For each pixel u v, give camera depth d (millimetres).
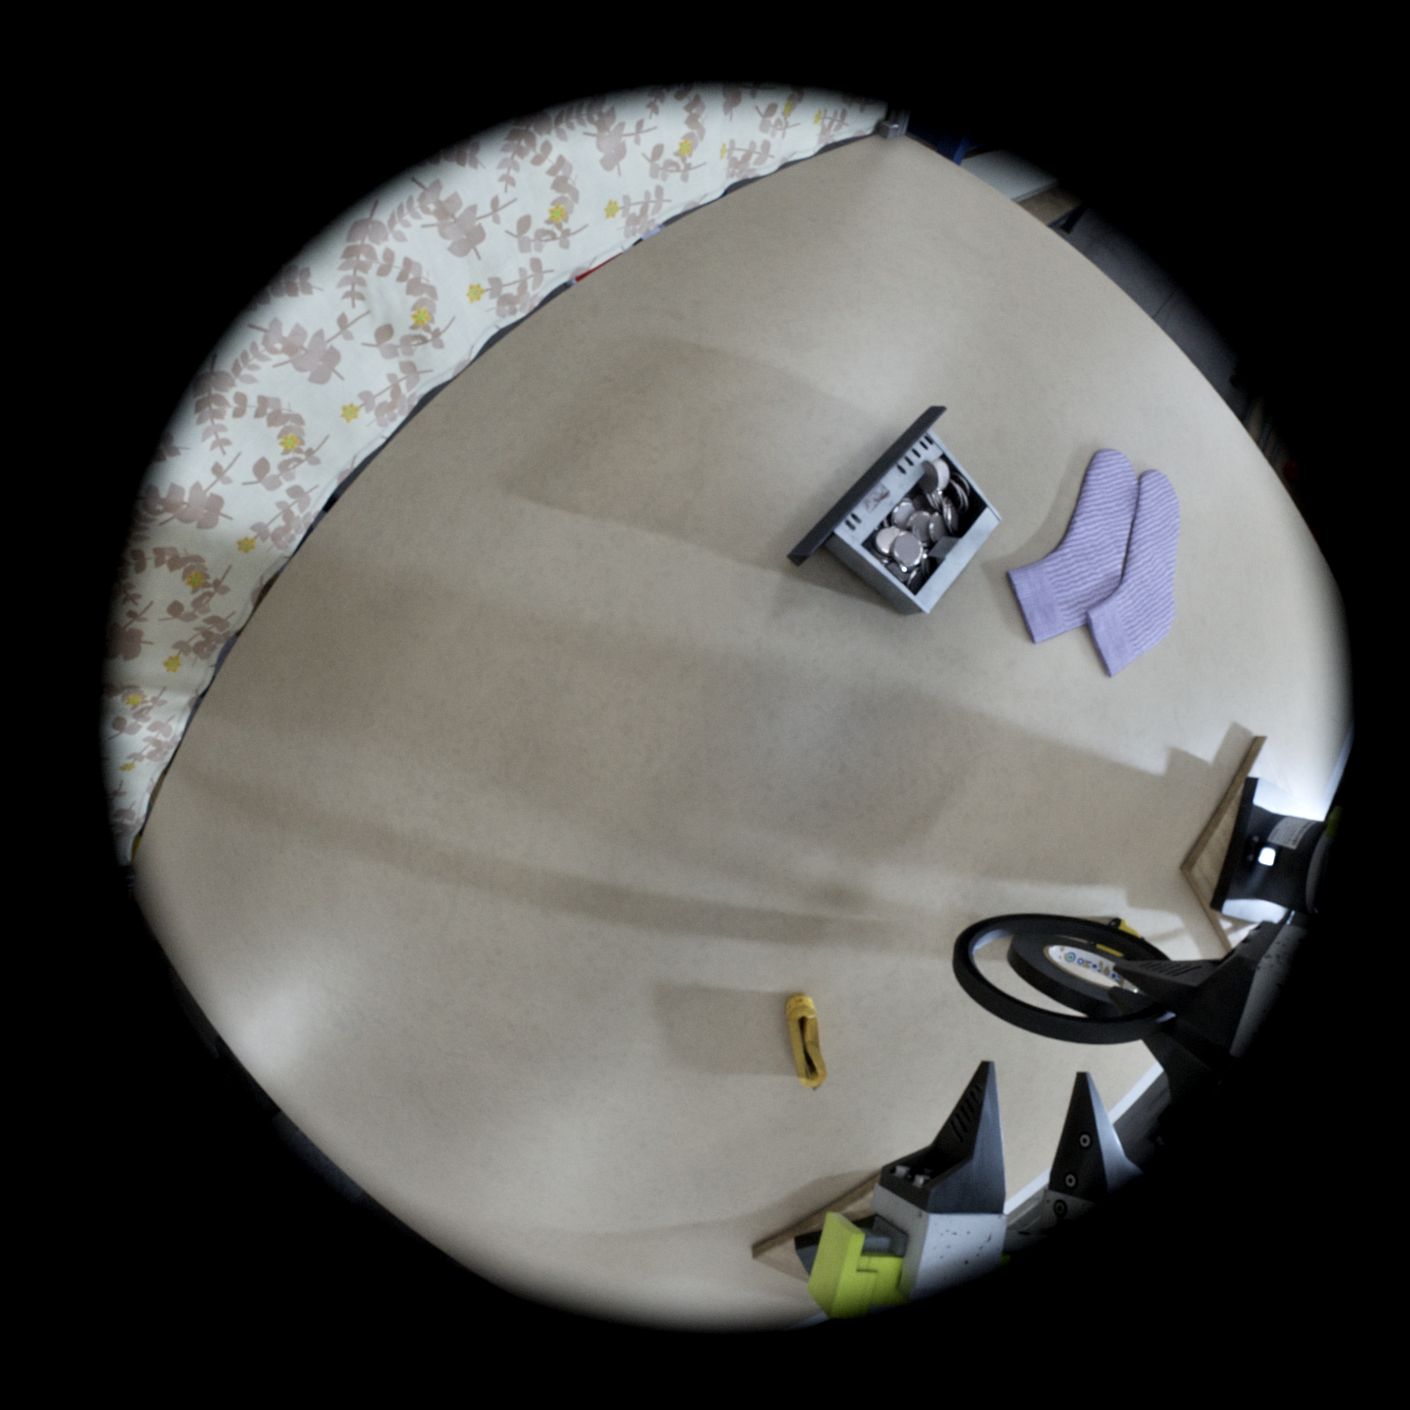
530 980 304
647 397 315
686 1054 302
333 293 190
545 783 308
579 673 310
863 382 316
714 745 308
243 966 302
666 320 318
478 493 313
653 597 311
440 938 304
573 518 313
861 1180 298
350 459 304
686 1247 295
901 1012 303
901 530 291
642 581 311
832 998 303
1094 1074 300
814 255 320
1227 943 293
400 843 306
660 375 316
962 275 320
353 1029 301
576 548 312
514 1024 302
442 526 313
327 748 308
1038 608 306
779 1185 298
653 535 312
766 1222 296
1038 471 314
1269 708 310
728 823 307
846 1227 101
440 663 310
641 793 307
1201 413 318
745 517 313
